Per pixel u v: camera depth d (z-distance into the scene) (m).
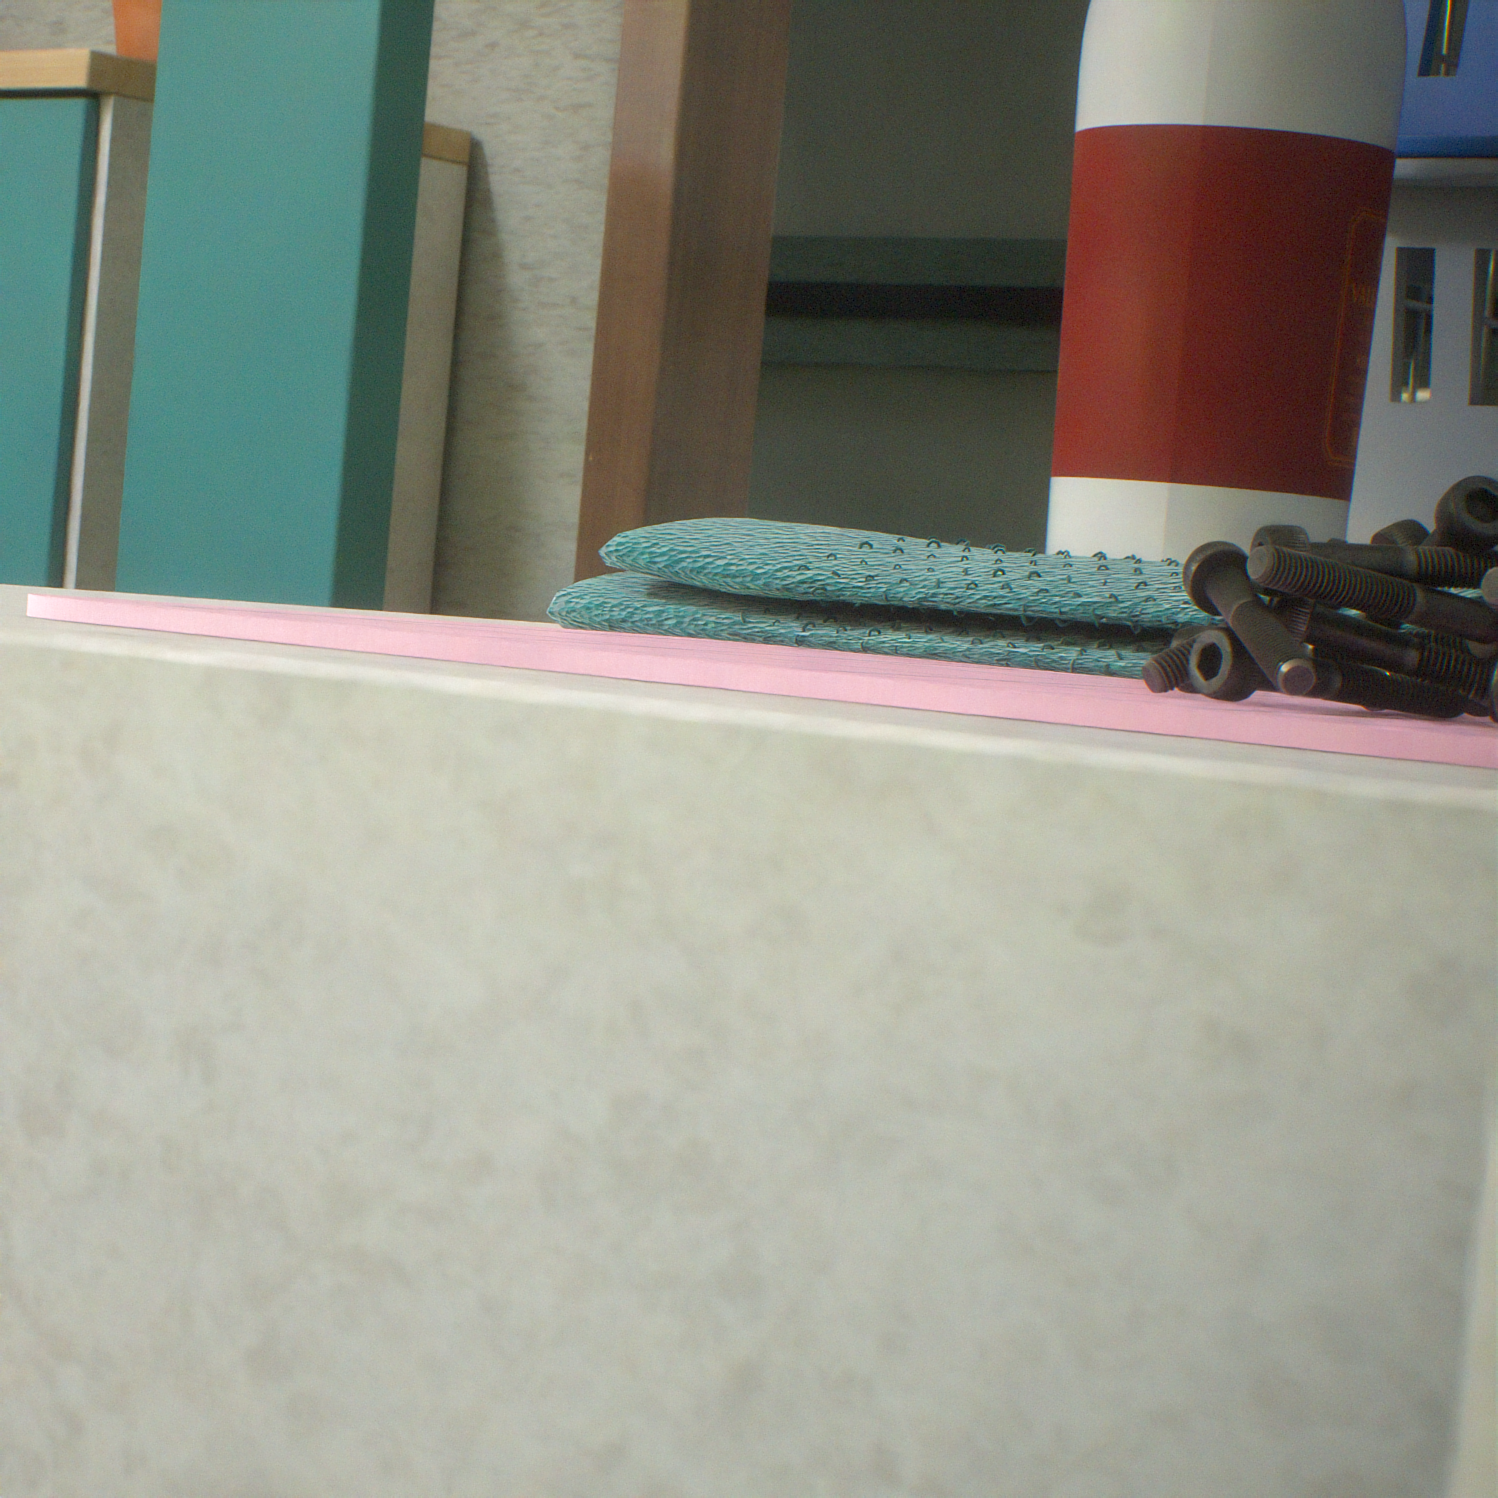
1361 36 1.003
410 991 0.422
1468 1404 0.112
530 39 3.412
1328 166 1.003
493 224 3.437
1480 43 1.088
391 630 0.488
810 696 0.450
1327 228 1.005
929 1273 0.378
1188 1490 0.360
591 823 0.406
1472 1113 0.342
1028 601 0.668
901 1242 0.380
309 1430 0.430
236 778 0.438
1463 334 1.091
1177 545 1.010
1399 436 1.108
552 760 0.409
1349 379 1.018
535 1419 0.410
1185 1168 0.360
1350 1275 0.350
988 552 0.709
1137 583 0.664
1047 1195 0.370
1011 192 4.694
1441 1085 0.344
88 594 0.773
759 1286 0.391
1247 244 1.001
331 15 2.878
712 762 0.396
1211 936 0.359
